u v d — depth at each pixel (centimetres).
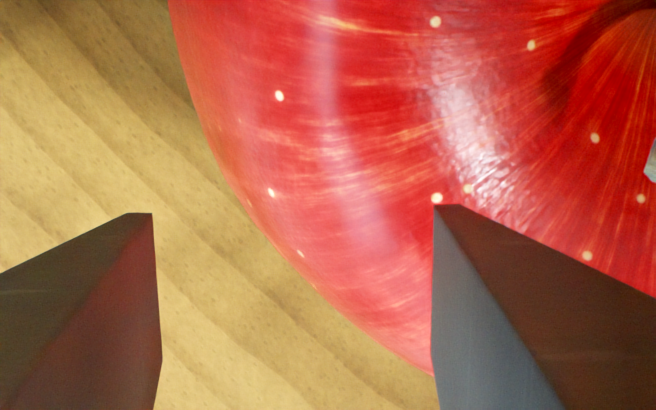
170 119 17.4
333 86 11.0
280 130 11.4
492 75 10.9
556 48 11.2
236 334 17.4
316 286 12.5
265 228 12.6
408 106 10.9
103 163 17.3
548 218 11.3
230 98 11.8
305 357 17.4
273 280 17.5
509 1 10.7
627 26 11.6
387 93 10.9
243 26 11.3
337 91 11.0
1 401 7.3
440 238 9.8
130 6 17.3
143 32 17.3
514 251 9.0
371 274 11.7
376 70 10.8
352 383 17.4
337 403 17.4
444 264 9.7
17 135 17.0
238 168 12.3
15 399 7.4
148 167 17.4
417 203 11.2
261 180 11.9
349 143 11.1
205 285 17.4
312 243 11.9
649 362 7.3
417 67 10.8
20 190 17.0
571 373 7.3
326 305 17.5
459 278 9.3
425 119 11.0
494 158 11.1
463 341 9.3
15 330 8.2
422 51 10.8
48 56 17.1
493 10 10.7
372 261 11.6
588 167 11.3
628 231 11.3
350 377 17.4
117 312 9.3
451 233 9.4
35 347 8.0
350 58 10.8
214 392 17.3
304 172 11.5
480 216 9.7
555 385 7.1
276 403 17.4
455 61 10.8
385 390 17.4
